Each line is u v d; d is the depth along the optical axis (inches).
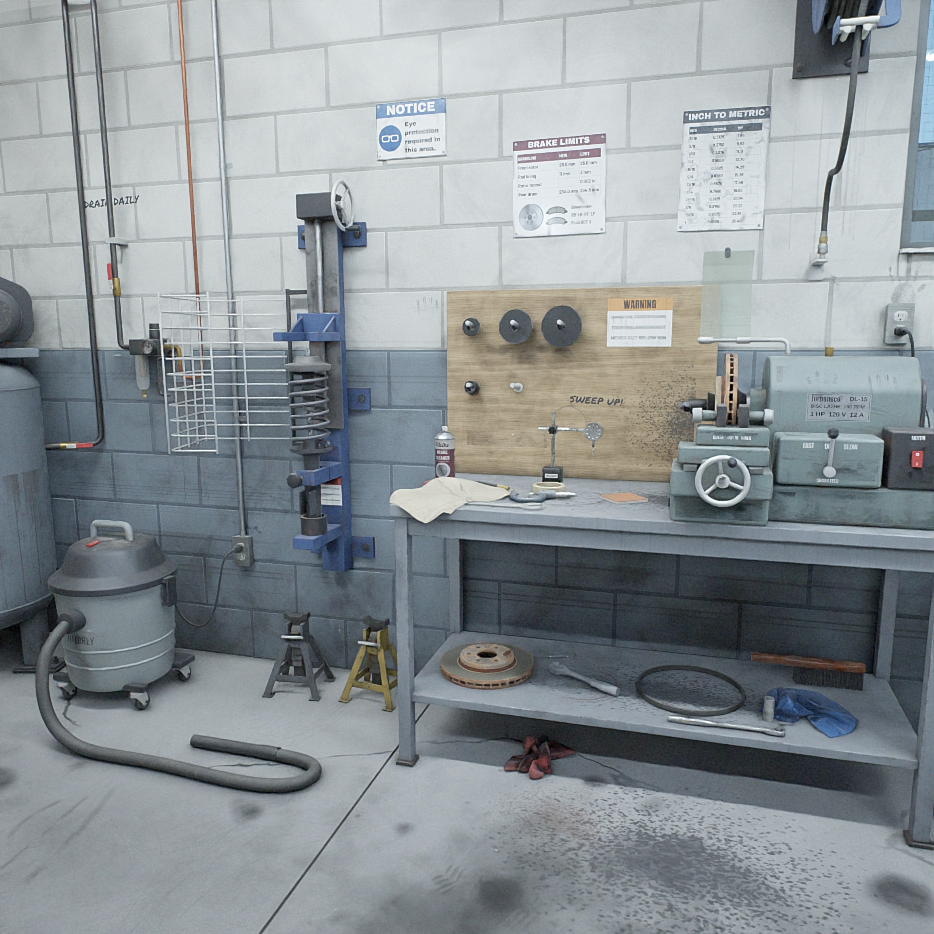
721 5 88.62
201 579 121.95
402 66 99.97
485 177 99.28
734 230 92.10
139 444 121.10
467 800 83.76
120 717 102.49
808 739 79.01
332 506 109.46
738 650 100.12
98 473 124.24
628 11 91.44
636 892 69.76
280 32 103.78
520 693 89.51
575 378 98.72
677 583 100.93
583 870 72.67
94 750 91.76
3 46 116.21
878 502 73.63
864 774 88.40
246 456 116.06
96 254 117.66
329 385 106.18
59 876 72.17
